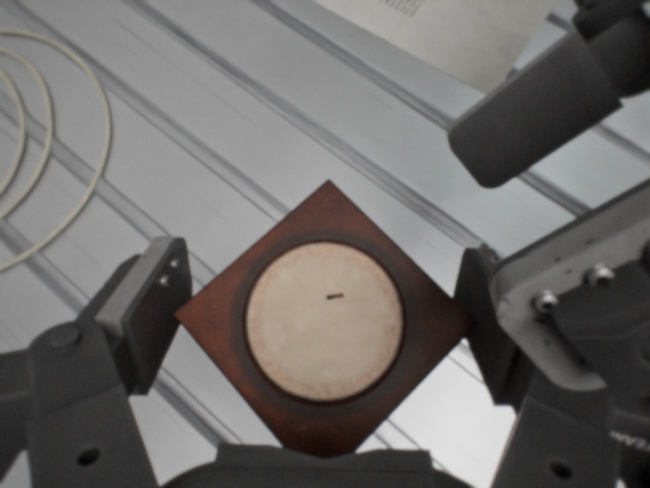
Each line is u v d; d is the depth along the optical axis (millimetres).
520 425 56
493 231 230
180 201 238
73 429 53
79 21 275
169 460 201
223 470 56
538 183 244
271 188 239
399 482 55
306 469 57
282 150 246
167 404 208
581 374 57
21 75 264
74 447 51
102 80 276
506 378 88
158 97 258
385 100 254
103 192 254
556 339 54
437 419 204
